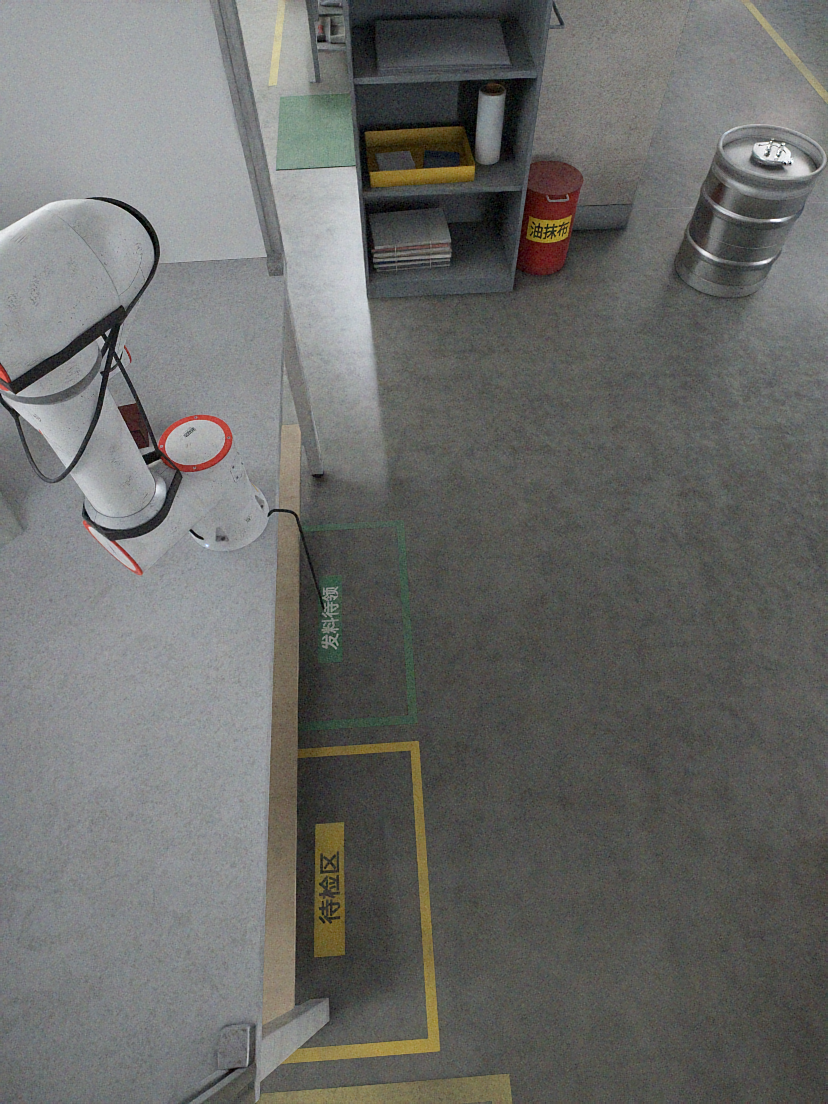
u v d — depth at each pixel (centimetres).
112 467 82.0
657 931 156.1
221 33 117.7
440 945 155.0
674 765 176.6
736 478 227.8
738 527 217.0
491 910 158.8
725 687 188.0
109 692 102.5
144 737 98.7
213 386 137.6
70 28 118.2
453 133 257.1
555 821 169.4
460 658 193.3
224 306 151.3
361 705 186.1
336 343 265.6
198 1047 78.8
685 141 347.2
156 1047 78.8
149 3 116.1
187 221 151.5
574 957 153.5
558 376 254.7
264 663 104.9
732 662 192.0
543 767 176.6
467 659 193.2
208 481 101.6
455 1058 143.6
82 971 82.9
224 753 97.4
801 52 403.4
